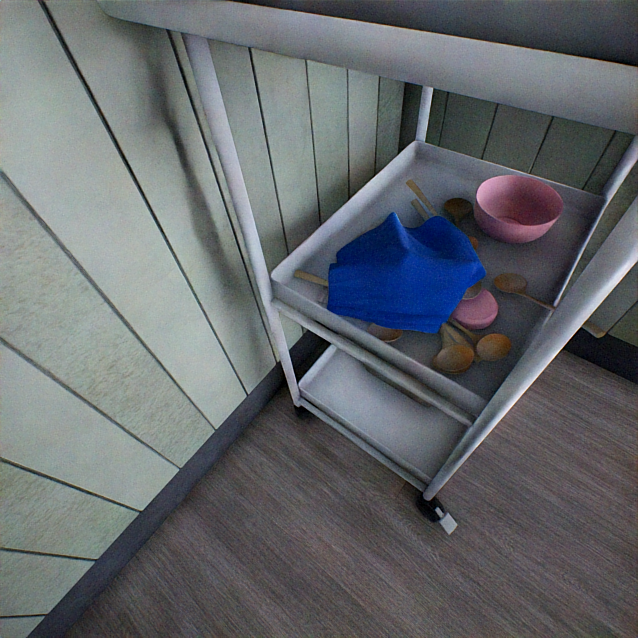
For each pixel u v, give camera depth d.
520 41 0.174
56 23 0.281
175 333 0.544
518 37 0.173
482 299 0.494
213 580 0.718
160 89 0.365
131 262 0.431
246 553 0.740
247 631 0.669
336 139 0.636
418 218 0.627
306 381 0.837
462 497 0.768
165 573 0.731
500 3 0.169
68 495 0.523
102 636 0.680
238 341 0.686
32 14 0.268
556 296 0.471
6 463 0.423
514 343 0.474
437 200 0.651
